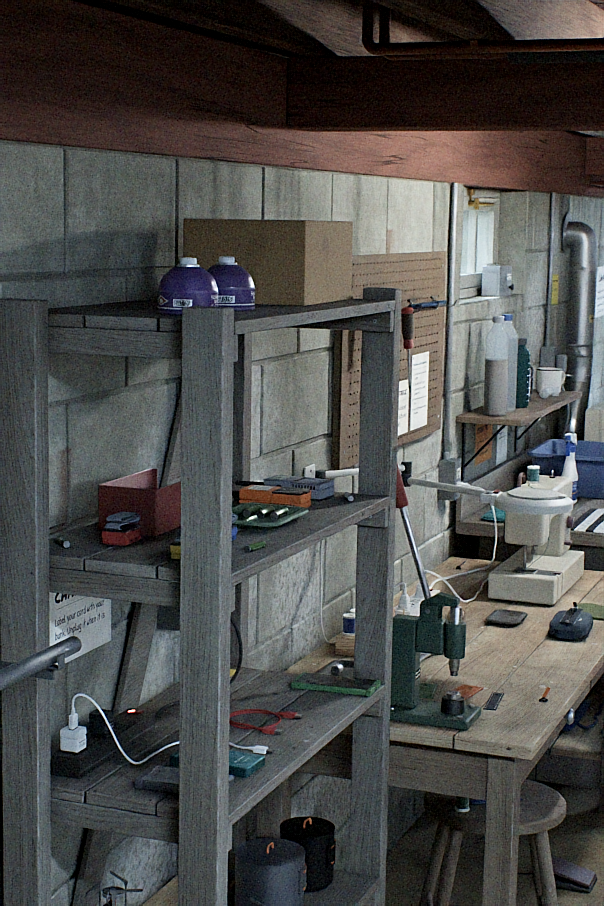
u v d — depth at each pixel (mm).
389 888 4187
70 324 2306
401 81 3228
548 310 5744
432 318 4342
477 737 3061
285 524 2639
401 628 3156
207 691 2258
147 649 2845
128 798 2379
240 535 2542
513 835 3095
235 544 2471
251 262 2655
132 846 2894
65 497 2573
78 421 2598
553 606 4115
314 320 2500
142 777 2422
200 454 2213
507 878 3103
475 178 4745
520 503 3449
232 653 3092
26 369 2297
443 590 4271
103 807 2393
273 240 2637
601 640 3789
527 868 4333
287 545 2471
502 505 3478
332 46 3308
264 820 3282
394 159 4018
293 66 3307
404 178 4125
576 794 4900
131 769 2503
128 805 2379
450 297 4540
